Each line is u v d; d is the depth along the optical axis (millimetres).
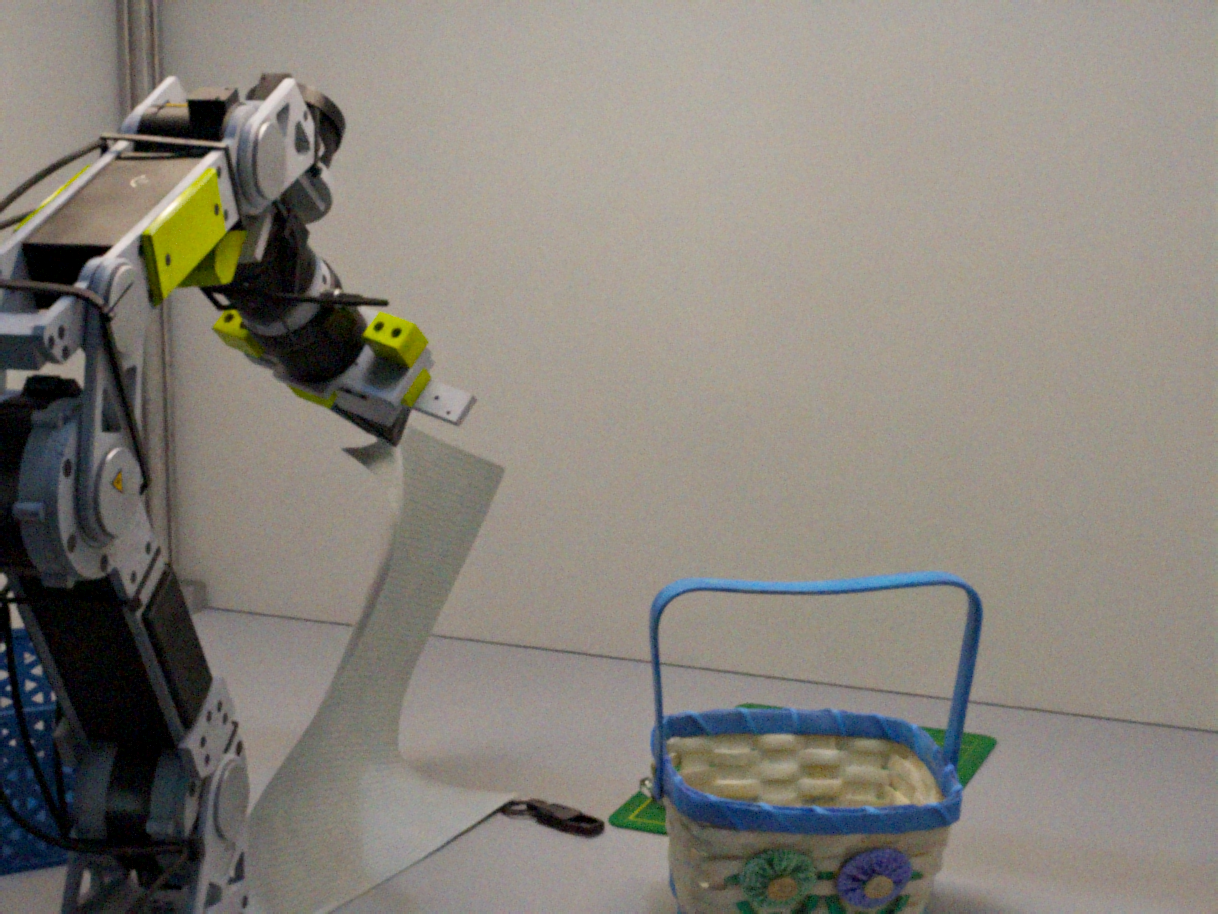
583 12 1828
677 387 1861
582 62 1837
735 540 1868
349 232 1949
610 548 1914
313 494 2015
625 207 1848
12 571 991
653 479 1886
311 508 2019
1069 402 1740
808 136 1777
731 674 1888
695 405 1858
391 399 1261
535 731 1734
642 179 1837
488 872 1450
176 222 1048
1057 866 1469
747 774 1406
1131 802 1589
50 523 961
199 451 2052
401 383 1265
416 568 1552
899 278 1772
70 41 1901
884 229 1769
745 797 1407
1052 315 1732
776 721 1405
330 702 1466
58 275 1053
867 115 1756
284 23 1933
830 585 1307
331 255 1960
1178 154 1672
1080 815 1563
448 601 1984
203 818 1123
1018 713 1790
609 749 1693
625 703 1806
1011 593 1787
